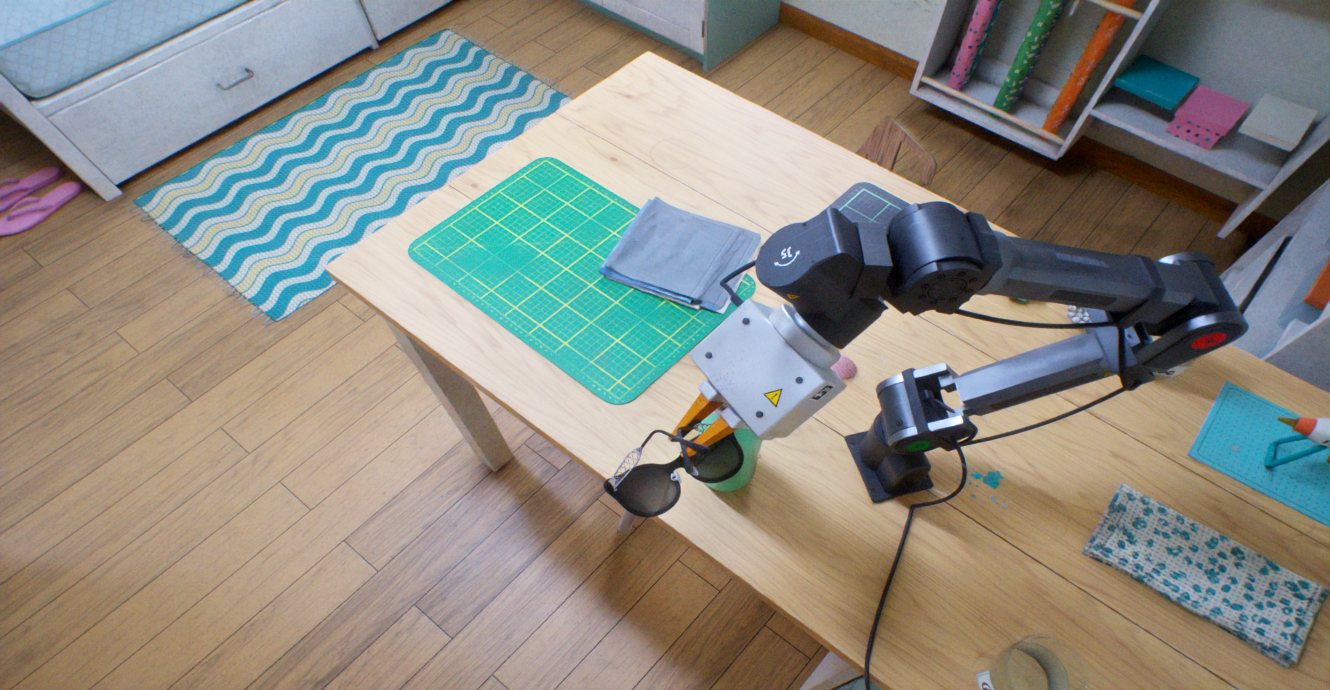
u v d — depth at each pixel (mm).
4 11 1794
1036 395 750
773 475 918
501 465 1728
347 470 1728
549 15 2623
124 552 1622
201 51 2093
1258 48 1789
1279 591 844
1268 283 1483
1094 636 822
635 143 1214
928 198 1158
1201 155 1868
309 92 2403
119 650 1518
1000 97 2141
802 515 892
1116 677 801
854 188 1163
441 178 2204
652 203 1117
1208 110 1839
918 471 847
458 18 2610
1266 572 854
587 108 1257
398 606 1570
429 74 2448
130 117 2060
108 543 1632
